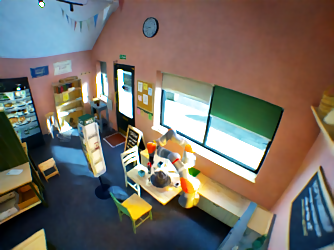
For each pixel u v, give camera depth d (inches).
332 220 28.00
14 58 119.57
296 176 63.88
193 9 79.28
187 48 92.86
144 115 144.39
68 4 94.53
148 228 90.58
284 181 73.52
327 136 27.65
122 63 143.78
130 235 84.13
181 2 82.10
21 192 85.60
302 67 53.06
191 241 83.18
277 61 60.43
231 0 62.87
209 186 105.45
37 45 119.67
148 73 123.75
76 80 183.47
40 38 114.18
